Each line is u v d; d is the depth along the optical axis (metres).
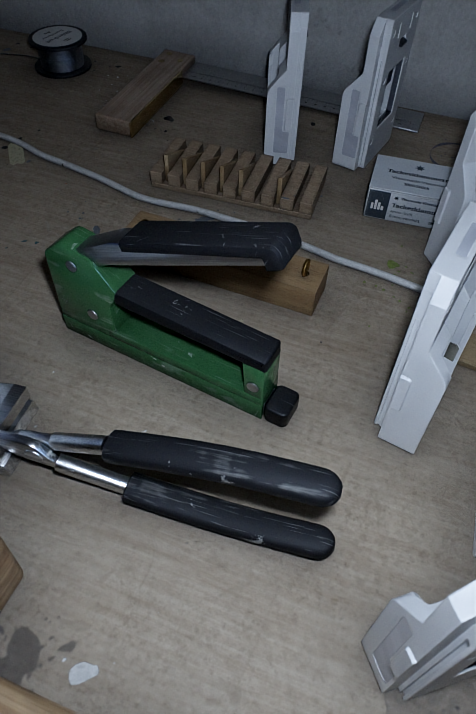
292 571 0.303
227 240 0.274
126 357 0.393
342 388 0.380
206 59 0.671
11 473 0.331
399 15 0.449
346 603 0.294
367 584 0.300
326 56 0.620
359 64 0.614
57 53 0.632
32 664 0.273
